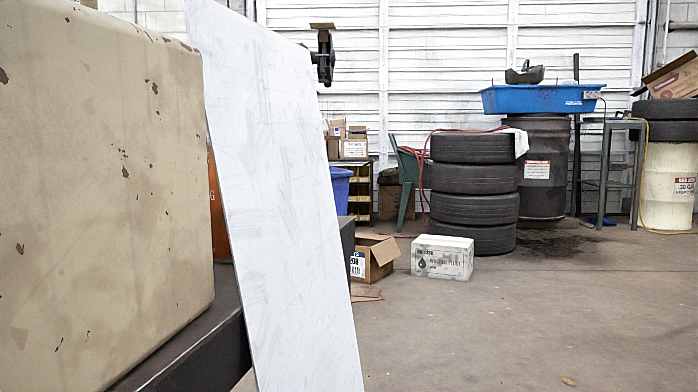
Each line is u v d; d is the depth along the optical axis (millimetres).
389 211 4351
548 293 2413
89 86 282
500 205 3054
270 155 569
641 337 1900
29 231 242
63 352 266
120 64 310
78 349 277
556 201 3876
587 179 4650
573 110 3769
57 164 259
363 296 2355
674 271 2772
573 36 4454
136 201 330
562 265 2904
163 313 366
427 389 1529
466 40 4501
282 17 4535
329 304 712
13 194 232
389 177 4332
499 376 1607
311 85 765
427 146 4668
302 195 658
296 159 654
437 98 4594
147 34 341
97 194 291
